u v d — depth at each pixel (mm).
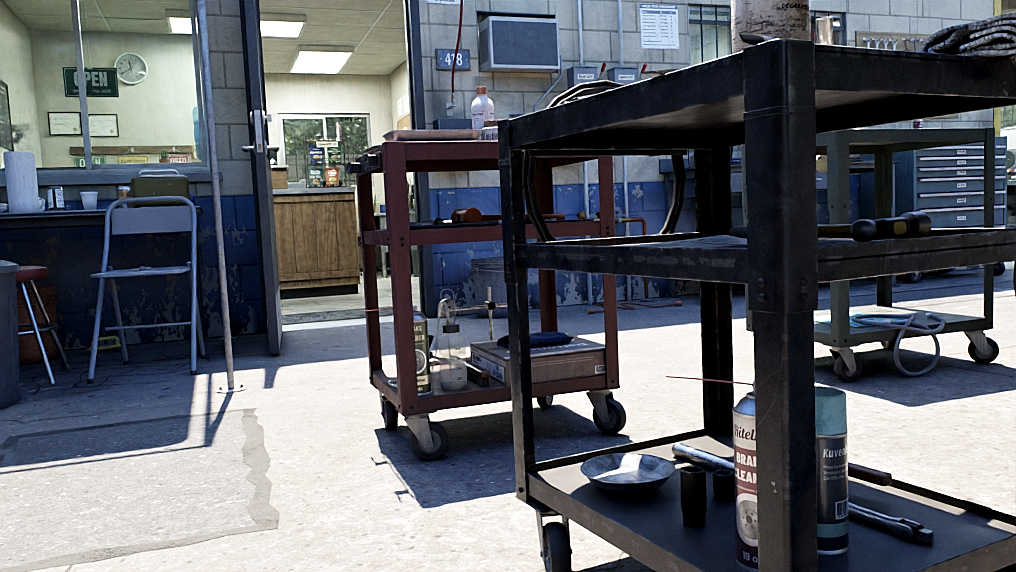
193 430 2432
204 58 2906
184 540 1559
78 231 4303
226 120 4524
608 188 2104
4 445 2356
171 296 4479
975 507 1088
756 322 810
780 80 758
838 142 2543
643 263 979
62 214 3644
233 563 1443
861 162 5348
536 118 1184
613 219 2115
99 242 4341
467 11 4970
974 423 2110
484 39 4991
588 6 5249
